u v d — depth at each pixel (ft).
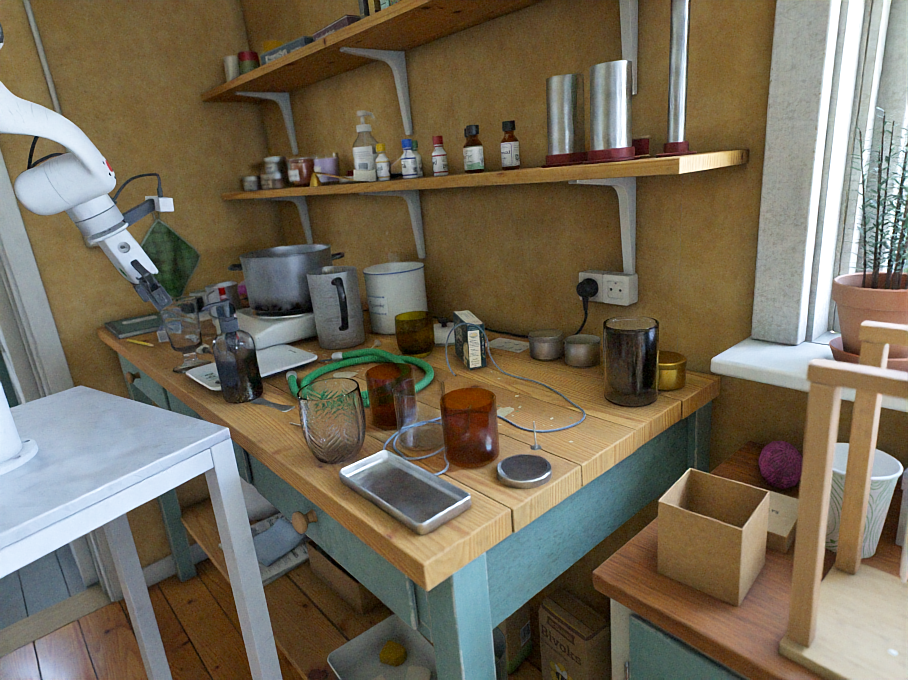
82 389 3.391
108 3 5.318
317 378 3.587
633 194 3.184
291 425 2.925
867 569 2.020
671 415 2.749
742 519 2.148
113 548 3.665
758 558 2.059
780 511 2.313
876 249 2.274
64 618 6.013
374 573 2.301
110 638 5.683
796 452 2.534
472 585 1.986
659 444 2.835
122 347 4.799
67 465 2.428
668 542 2.070
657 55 2.925
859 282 2.478
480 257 4.289
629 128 2.746
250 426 2.961
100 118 5.410
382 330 4.411
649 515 3.714
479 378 3.330
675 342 3.255
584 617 3.463
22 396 6.091
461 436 2.630
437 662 2.147
